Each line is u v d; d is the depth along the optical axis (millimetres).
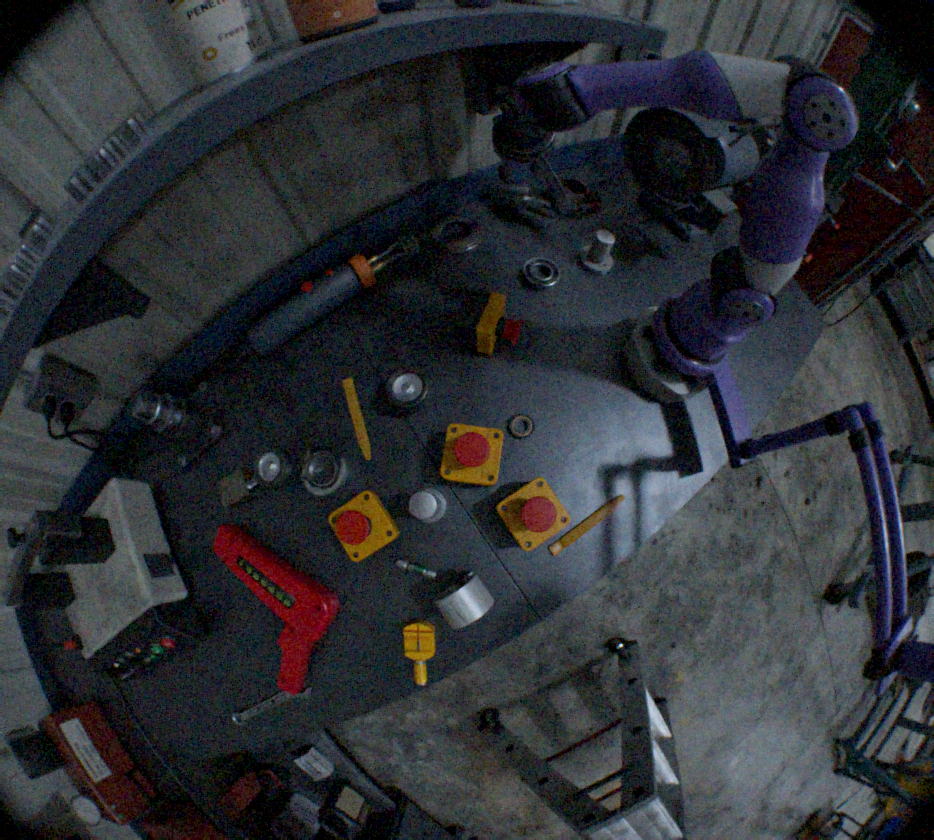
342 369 487
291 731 373
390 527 389
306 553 435
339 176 400
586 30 136
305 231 445
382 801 871
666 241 521
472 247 519
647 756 538
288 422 475
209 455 471
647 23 205
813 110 53
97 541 305
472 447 373
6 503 266
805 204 121
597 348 478
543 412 461
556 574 417
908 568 568
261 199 358
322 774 845
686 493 428
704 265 509
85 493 451
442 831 857
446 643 404
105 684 370
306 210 412
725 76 77
